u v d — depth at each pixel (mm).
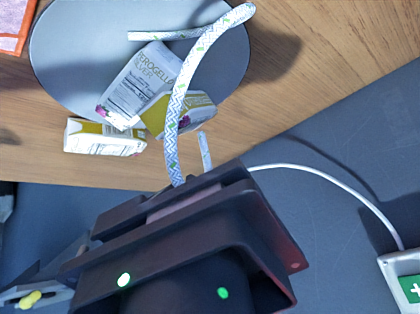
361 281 394
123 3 217
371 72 400
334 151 455
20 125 345
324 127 474
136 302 99
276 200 514
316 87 407
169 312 90
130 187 626
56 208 1360
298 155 499
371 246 393
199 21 248
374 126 419
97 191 1062
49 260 1300
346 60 362
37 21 201
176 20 245
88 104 310
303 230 468
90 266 124
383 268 341
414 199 368
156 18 239
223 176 121
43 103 318
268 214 113
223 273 107
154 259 106
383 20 308
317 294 433
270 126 492
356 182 423
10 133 356
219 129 463
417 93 387
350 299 399
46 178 496
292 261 135
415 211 365
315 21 289
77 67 267
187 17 243
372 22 308
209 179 122
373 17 301
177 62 258
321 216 451
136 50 267
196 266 105
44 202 1516
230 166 121
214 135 479
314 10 276
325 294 424
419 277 307
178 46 273
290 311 458
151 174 581
